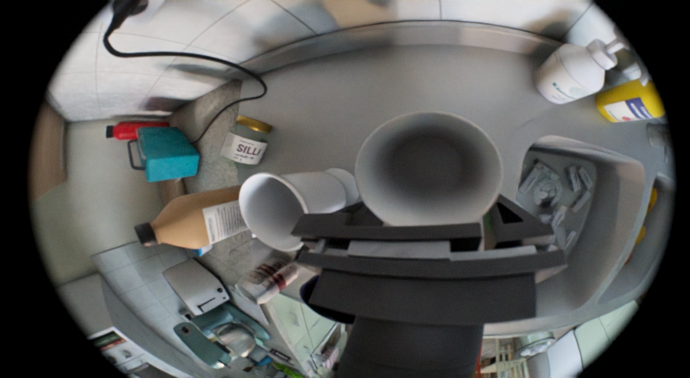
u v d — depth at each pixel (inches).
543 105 5.22
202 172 15.80
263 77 10.64
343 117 9.13
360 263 2.51
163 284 19.79
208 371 16.58
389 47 7.38
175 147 13.33
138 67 4.86
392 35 6.22
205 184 15.92
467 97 6.72
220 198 8.34
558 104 4.80
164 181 21.98
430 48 6.67
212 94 13.37
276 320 18.69
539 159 9.83
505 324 7.19
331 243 3.52
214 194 8.47
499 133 6.52
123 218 15.31
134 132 14.02
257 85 10.96
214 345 13.56
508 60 5.32
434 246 2.38
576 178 8.33
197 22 3.63
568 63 2.33
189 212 6.52
